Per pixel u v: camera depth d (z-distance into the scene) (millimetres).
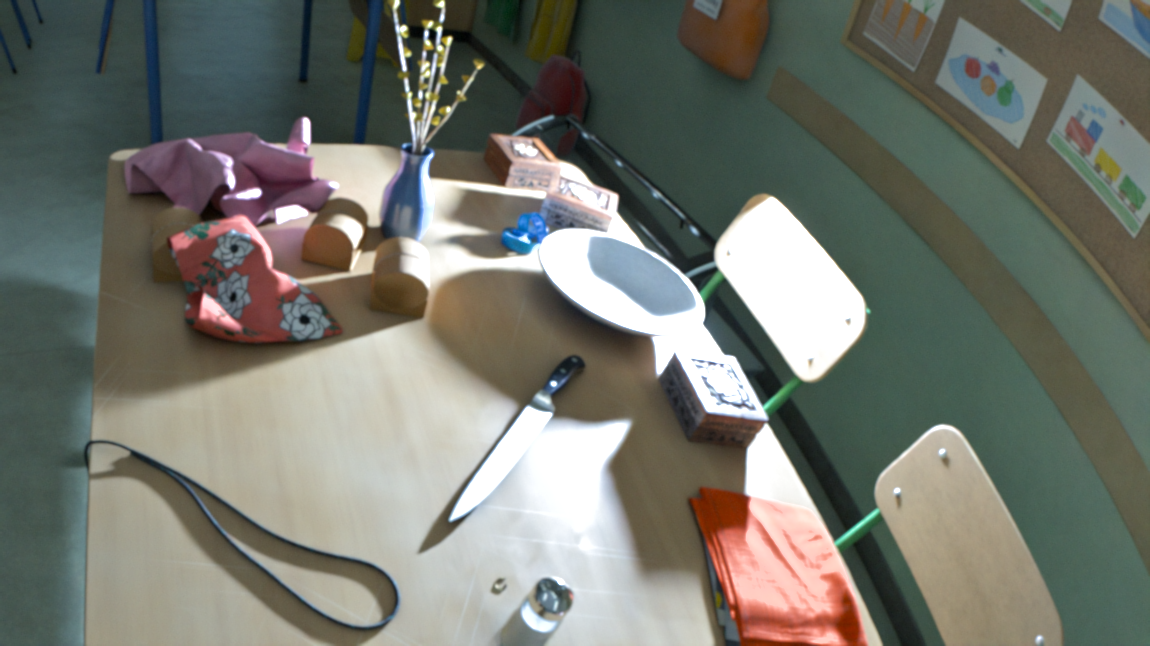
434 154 1040
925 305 1158
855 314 775
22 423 1687
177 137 2493
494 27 2989
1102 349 673
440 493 667
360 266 856
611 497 669
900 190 1121
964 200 940
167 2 3635
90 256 2050
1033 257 795
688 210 1990
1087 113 470
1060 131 572
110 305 812
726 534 633
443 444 699
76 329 1866
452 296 828
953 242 1012
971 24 668
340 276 843
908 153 1056
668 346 800
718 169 1786
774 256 911
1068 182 614
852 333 785
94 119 2608
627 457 698
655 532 648
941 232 1038
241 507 657
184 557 630
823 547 622
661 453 703
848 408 1490
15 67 2936
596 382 756
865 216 1269
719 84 1647
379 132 2548
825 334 833
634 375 766
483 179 1001
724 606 599
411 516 653
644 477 684
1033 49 528
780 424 1745
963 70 767
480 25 3129
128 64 2976
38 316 1900
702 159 1847
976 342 1029
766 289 936
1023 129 676
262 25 3338
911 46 886
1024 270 833
